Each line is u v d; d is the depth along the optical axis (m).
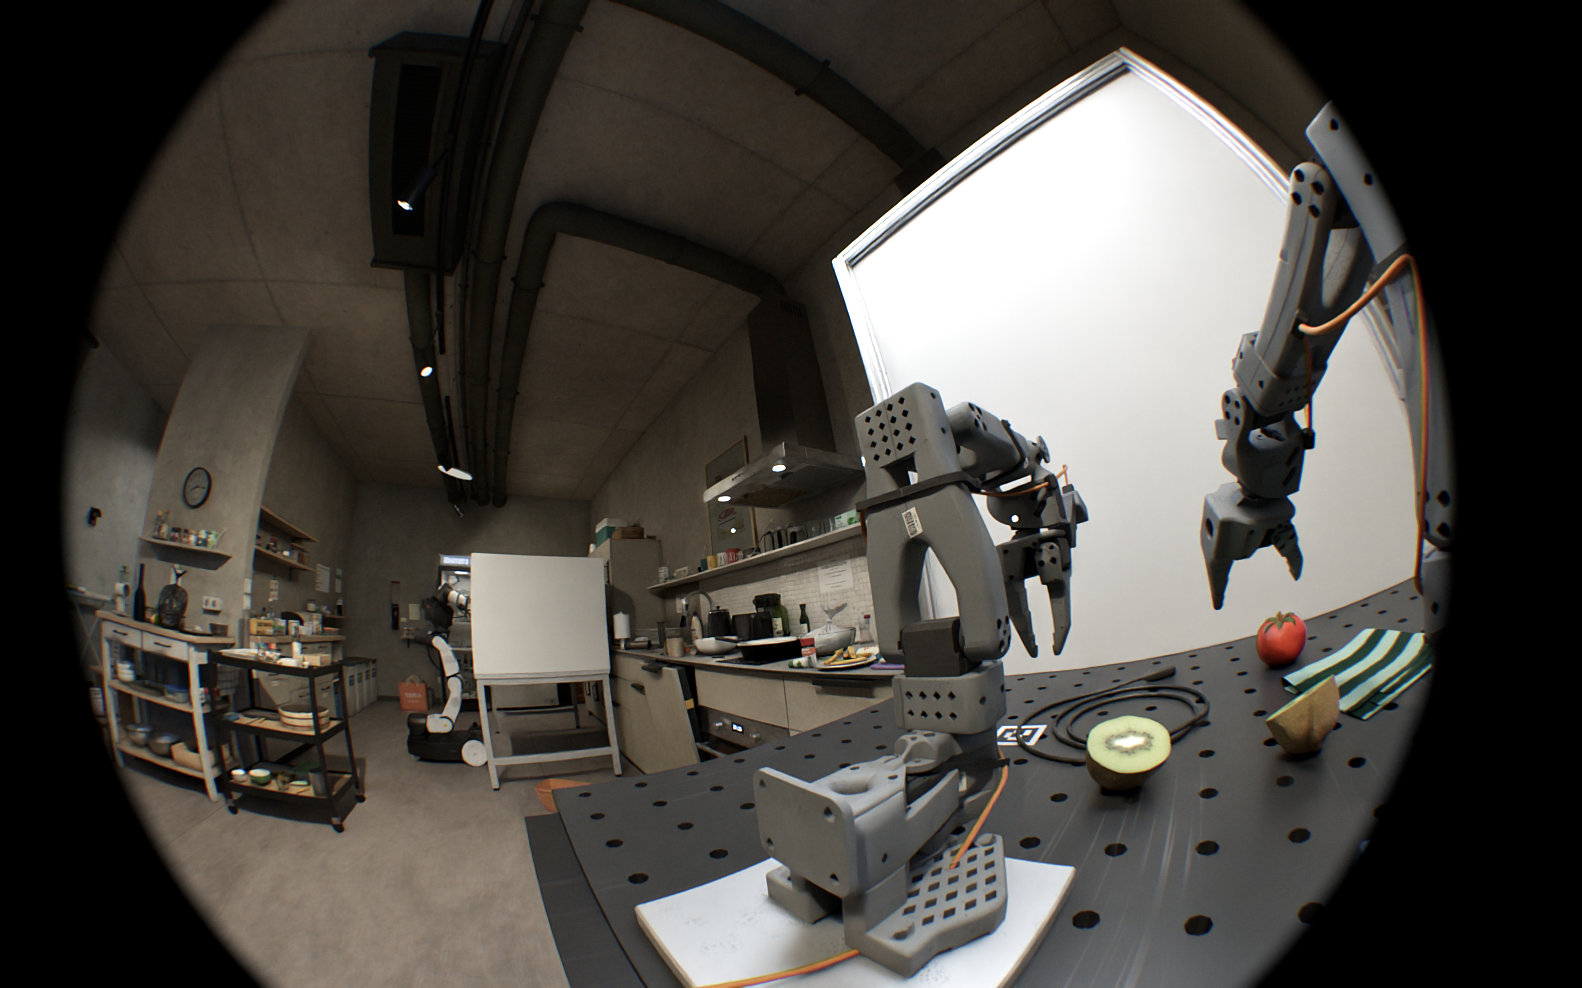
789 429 1.789
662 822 0.235
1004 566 0.281
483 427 3.117
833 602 1.801
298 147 0.520
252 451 1.174
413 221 1.133
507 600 2.175
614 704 2.488
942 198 0.630
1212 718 0.149
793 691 1.100
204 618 0.748
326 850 0.585
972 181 0.567
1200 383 0.299
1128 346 0.383
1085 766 0.188
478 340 2.061
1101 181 0.362
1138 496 0.379
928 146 1.355
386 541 3.984
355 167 0.814
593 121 1.126
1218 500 0.149
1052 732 0.267
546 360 2.695
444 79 0.596
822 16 0.767
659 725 1.761
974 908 0.083
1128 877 0.075
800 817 0.110
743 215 1.786
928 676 0.172
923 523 0.185
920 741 0.149
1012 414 0.544
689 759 1.522
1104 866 0.090
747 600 2.355
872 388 0.753
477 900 0.729
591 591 2.516
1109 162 0.339
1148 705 0.228
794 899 0.117
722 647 1.747
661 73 0.974
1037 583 0.494
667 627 3.298
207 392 0.909
